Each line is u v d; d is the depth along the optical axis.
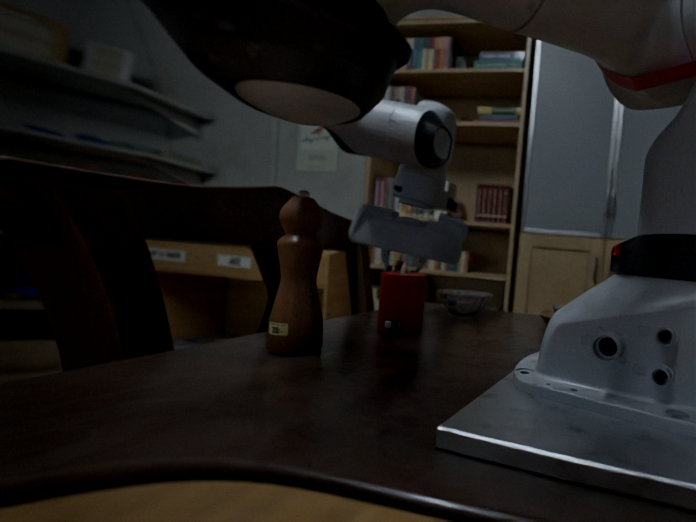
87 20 2.594
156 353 0.398
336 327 0.574
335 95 0.240
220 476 0.215
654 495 0.208
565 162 1.796
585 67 1.763
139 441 0.245
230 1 0.204
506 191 1.920
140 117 2.606
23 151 2.701
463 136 2.079
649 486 0.209
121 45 2.583
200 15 0.208
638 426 0.274
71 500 0.192
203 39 0.212
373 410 0.297
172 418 0.267
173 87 2.562
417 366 0.419
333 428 0.261
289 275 0.414
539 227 1.829
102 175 0.425
